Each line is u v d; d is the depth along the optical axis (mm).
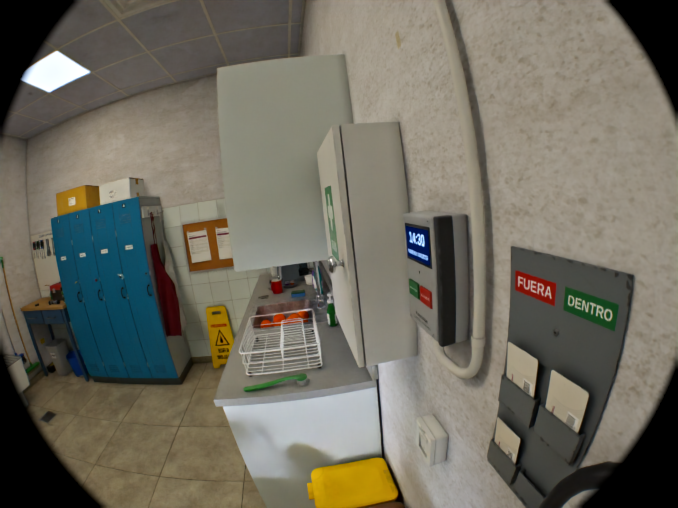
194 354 3054
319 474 992
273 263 973
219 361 2960
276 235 965
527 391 268
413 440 718
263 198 947
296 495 1100
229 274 3028
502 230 323
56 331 2714
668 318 115
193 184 2880
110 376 2432
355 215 592
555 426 212
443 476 515
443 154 435
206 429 1950
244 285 3064
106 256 2327
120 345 2427
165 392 2433
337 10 919
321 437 1074
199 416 2112
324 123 948
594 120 168
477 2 258
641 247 142
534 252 266
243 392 1047
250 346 1356
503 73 263
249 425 1023
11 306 1965
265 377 1155
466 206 395
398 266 616
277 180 947
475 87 319
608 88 144
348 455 1105
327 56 922
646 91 111
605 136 161
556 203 232
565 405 205
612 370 162
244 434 1025
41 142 2436
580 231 206
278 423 1039
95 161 2644
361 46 733
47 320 2250
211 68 2620
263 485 1068
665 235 119
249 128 914
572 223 215
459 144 385
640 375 134
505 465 287
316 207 975
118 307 2393
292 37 2328
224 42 2169
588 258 199
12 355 1684
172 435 1824
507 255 318
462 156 384
